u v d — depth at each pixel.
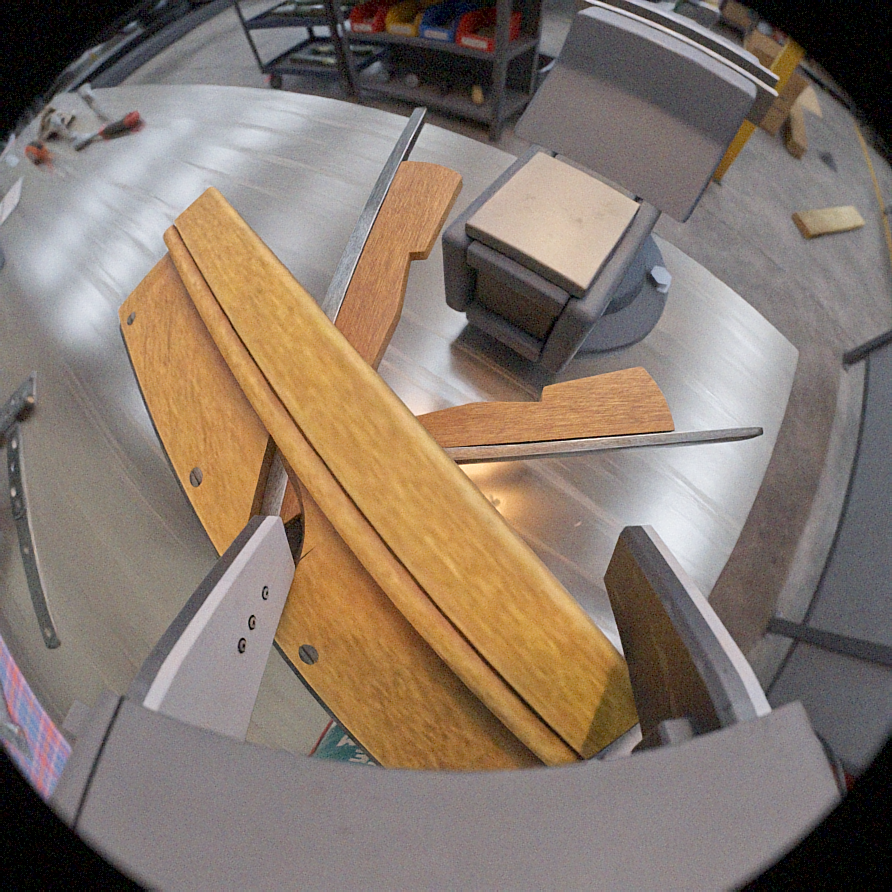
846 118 1.632
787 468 1.081
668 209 0.180
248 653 0.070
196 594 0.063
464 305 0.242
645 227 0.181
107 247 0.338
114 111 0.434
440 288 0.298
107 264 0.331
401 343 0.291
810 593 0.989
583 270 0.164
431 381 0.285
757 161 1.370
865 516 0.775
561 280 0.168
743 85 0.117
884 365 0.867
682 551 0.255
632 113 0.163
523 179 0.176
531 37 0.978
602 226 0.169
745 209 1.293
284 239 0.316
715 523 0.257
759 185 1.330
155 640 0.255
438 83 1.326
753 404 0.272
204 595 0.063
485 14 0.907
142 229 0.337
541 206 0.172
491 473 0.272
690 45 0.125
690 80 0.131
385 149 0.334
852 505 0.858
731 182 1.327
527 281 0.175
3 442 0.299
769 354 0.280
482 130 1.389
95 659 0.251
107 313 0.316
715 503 0.260
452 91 1.307
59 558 0.270
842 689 0.538
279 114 0.361
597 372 0.282
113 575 0.266
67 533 0.274
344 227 0.315
